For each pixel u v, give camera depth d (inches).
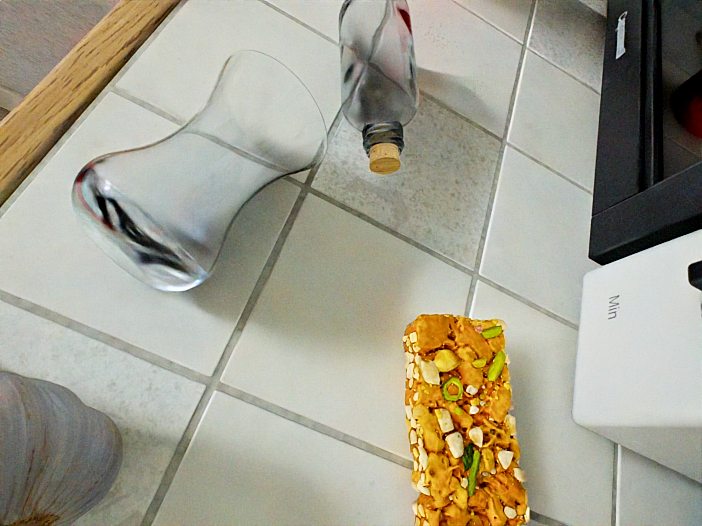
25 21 30.59
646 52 10.31
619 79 10.57
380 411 7.17
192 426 6.20
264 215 7.67
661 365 6.40
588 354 7.75
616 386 6.94
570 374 8.76
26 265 6.14
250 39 8.94
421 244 8.66
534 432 8.02
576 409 7.46
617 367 7.08
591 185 11.09
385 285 8.02
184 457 6.00
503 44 11.92
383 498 6.70
